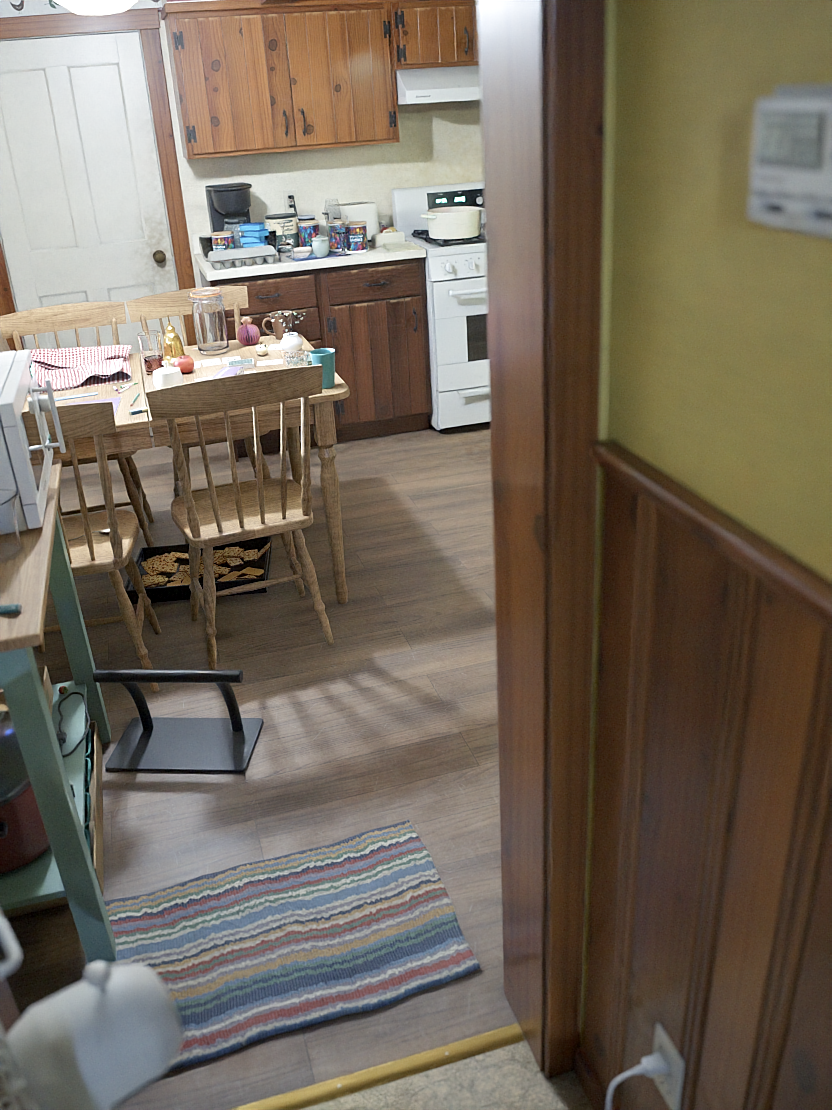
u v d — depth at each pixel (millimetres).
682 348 963
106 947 1900
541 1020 1595
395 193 4760
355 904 2030
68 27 4139
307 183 4734
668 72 893
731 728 973
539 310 1083
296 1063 1699
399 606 3223
